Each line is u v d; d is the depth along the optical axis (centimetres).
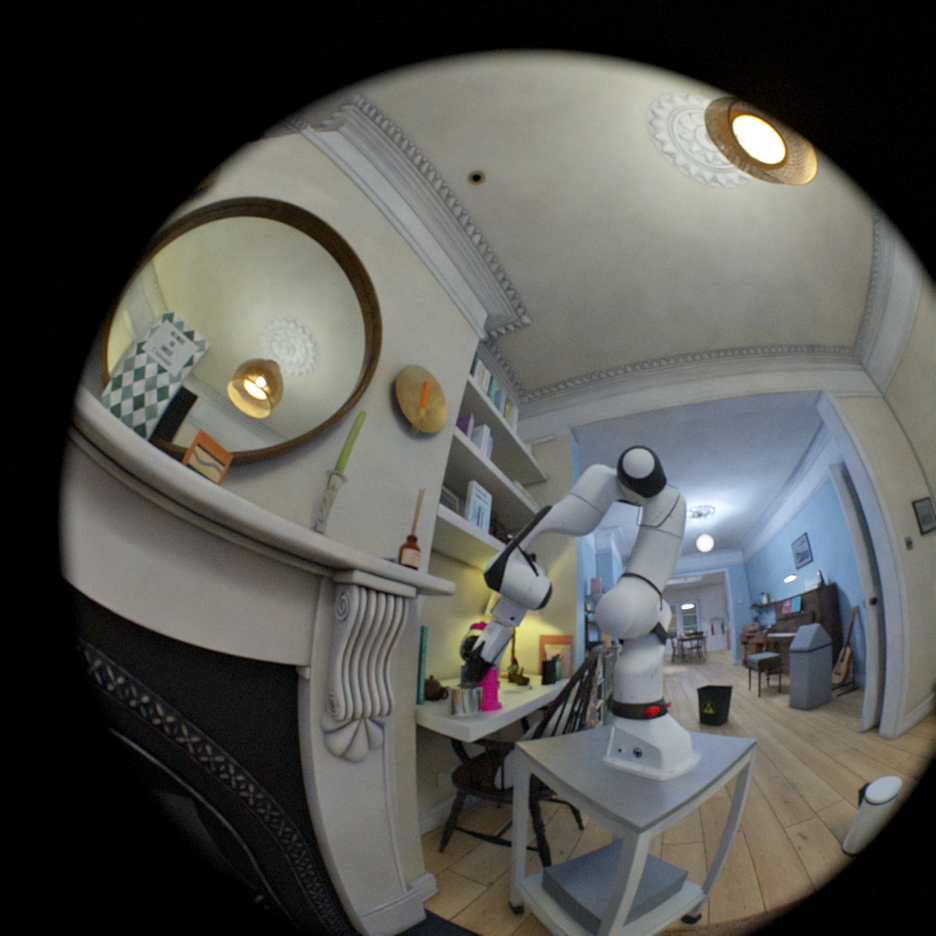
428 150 42.7
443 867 45.3
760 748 109.7
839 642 165.0
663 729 40.5
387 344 68.9
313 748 28.2
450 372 99.5
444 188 66.2
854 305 59.1
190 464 17.8
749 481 299.1
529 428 219.4
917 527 53.8
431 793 81.7
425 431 78.8
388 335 69.1
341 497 54.5
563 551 166.8
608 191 67.8
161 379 10.7
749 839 34.5
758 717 165.1
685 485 324.0
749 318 116.3
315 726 30.6
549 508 66.4
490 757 93.7
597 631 422.4
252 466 34.9
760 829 36.8
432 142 38.4
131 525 9.6
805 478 253.8
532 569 66.6
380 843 27.3
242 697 23.7
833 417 112.2
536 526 65.8
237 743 18.5
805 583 269.4
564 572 161.4
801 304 87.7
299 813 20.5
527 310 142.3
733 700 240.0
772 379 140.2
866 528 100.2
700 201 58.4
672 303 124.5
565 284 124.3
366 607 41.8
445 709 66.0
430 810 75.8
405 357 76.4
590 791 31.9
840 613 177.2
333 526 51.8
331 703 33.6
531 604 66.4
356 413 59.4
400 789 46.6
